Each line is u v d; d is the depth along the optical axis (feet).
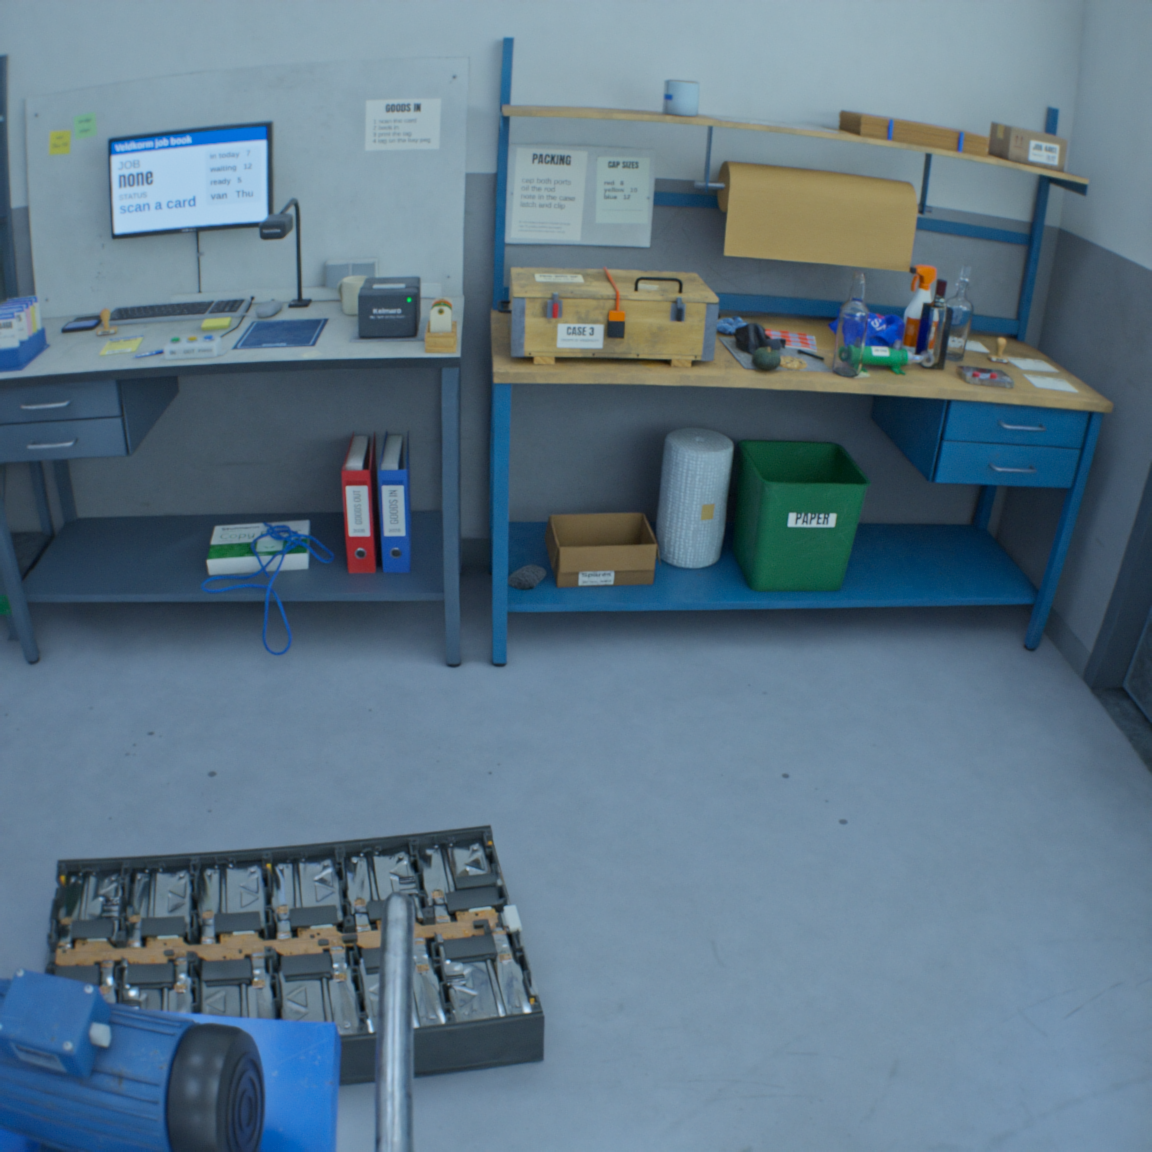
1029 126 8.912
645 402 10.146
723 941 6.589
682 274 8.514
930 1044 5.778
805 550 9.352
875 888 7.053
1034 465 8.815
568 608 9.214
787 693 9.169
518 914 6.717
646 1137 5.187
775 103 8.664
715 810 7.764
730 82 8.523
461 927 6.024
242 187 8.123
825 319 9.873
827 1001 6.127
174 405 9.519
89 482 9.802
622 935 6.605
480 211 8.948
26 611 8.477
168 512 10.115
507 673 9.206
